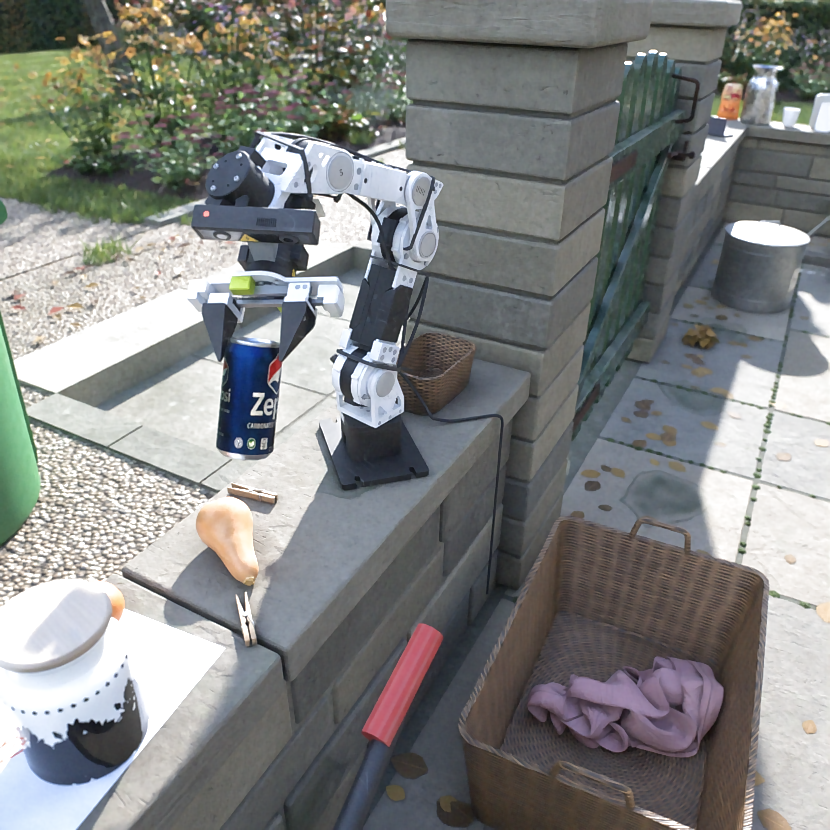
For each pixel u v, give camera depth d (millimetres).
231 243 3393
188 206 3839
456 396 1229
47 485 1739
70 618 586
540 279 1231
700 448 2116
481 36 1069
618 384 2456
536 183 1162
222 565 861
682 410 2307
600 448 2105
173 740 658
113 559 1520
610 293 1886
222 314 736
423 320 1385
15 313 2639
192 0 12970
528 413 1368
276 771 873
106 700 593
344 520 938
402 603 1112
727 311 3041
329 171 773
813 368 2588
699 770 1221
